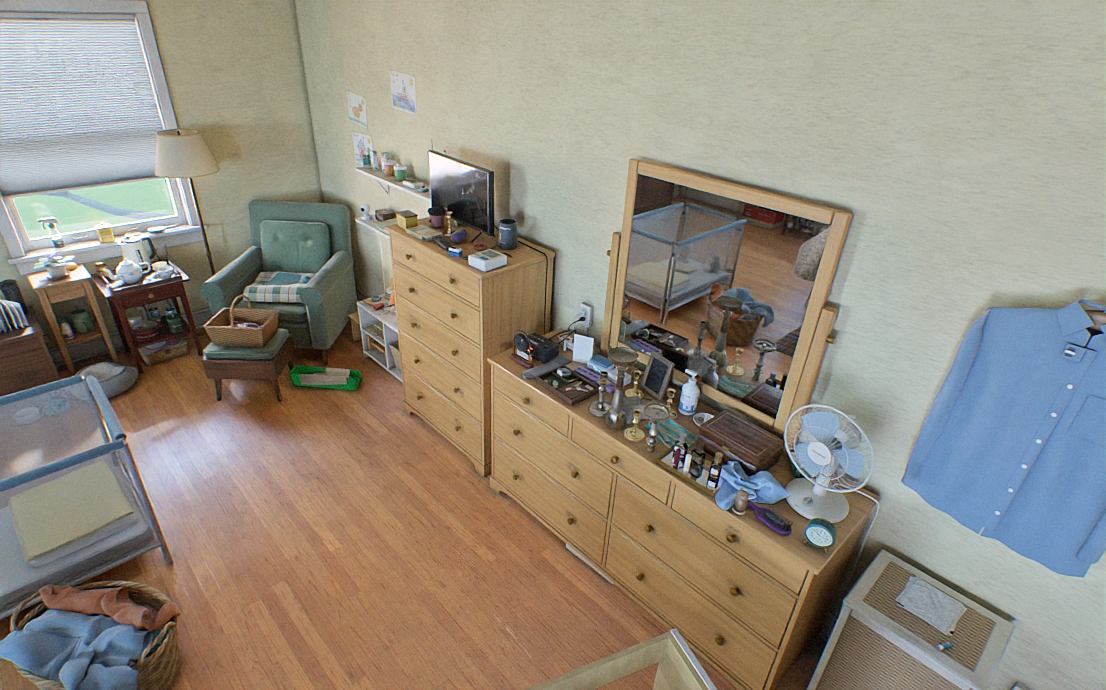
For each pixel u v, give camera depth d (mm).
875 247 1939
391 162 3793
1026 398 1645
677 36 2211
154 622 2242
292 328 4121
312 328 4105
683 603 2398
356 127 4172
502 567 2817
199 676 2314
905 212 1844
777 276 2140
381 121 3907
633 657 1595
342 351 4450
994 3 1543
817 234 1989
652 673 2400
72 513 2632
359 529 2981
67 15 3497
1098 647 1831
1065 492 1658
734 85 2111
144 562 2759
